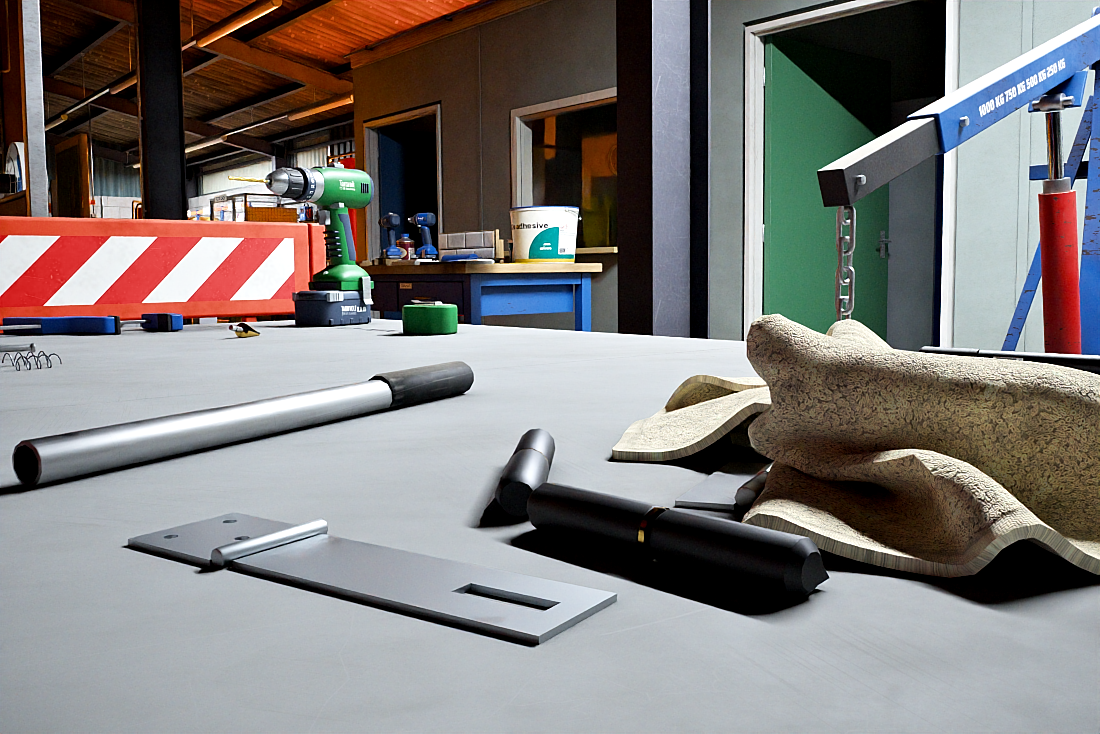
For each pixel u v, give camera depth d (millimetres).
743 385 499
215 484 382
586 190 9319
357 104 7772
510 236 6341
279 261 2104
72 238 1822
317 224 2158
